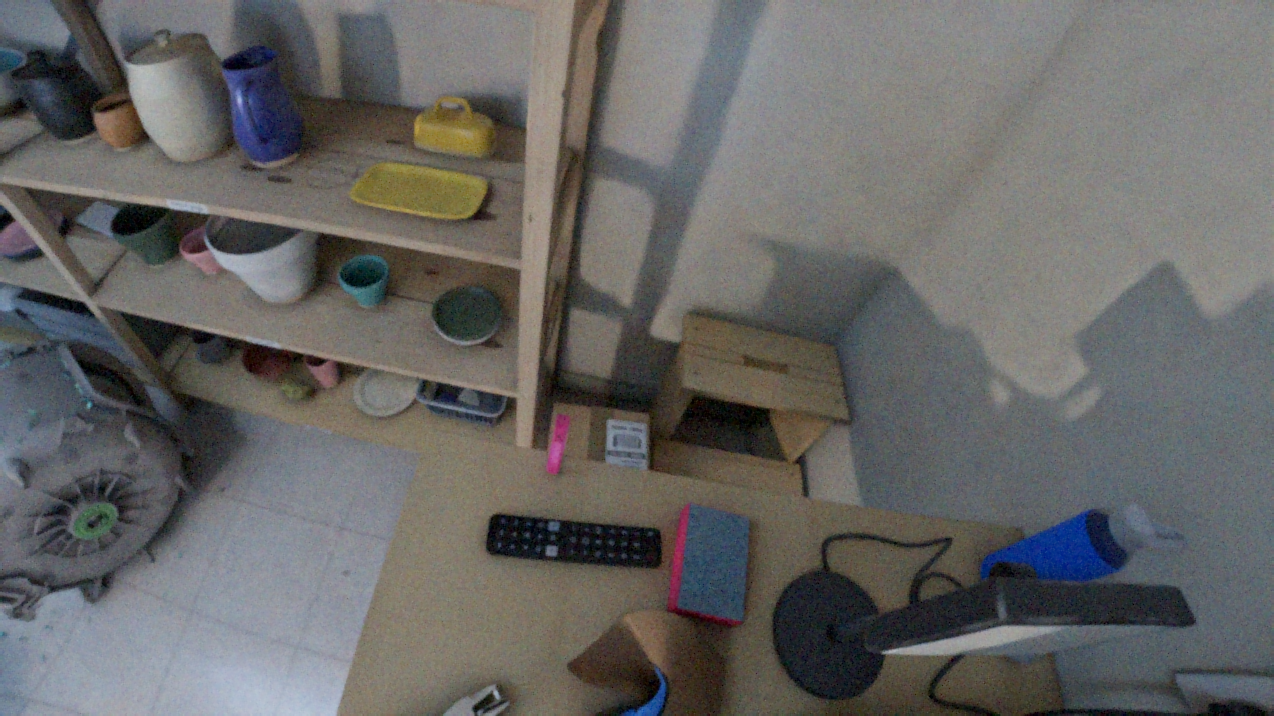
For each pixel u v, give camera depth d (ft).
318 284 3.280
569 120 2.661
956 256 2.696
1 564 2.164
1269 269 1.101
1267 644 0.983
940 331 2.747
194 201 2.056
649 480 1.760
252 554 3.561
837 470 3.605
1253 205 1.153
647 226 3.365
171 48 1.857
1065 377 1.831
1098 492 1.565
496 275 3.607
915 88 2.349
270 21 2.405
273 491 3.903
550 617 1.429
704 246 3.438
